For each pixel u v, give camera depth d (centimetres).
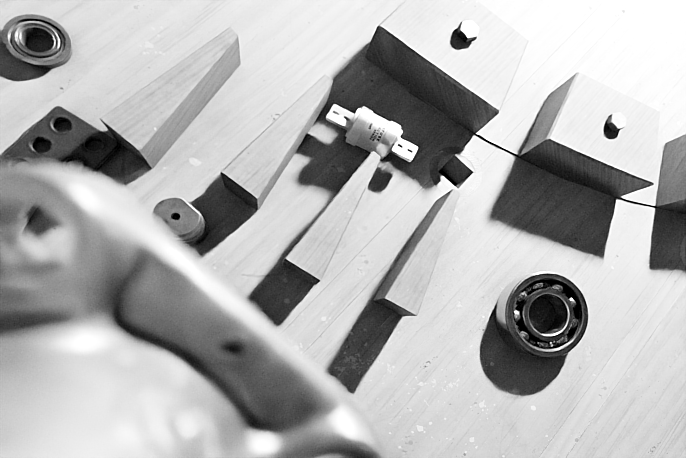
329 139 32.1
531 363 36.1
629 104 35.4
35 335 5.2
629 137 35.2
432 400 33.4
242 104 30.4
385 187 33.1
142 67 28.6
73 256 5.3
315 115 30.2
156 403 5.2
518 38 32.5
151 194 28.4
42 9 27.1
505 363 35.4
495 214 35.8
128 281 6.0
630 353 39.2
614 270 39.1
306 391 7.3
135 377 5.4
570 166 35.8
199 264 6.7
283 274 30.6
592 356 37.9
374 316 32.4
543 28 38.1
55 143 26.4
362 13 33.3
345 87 32.6
